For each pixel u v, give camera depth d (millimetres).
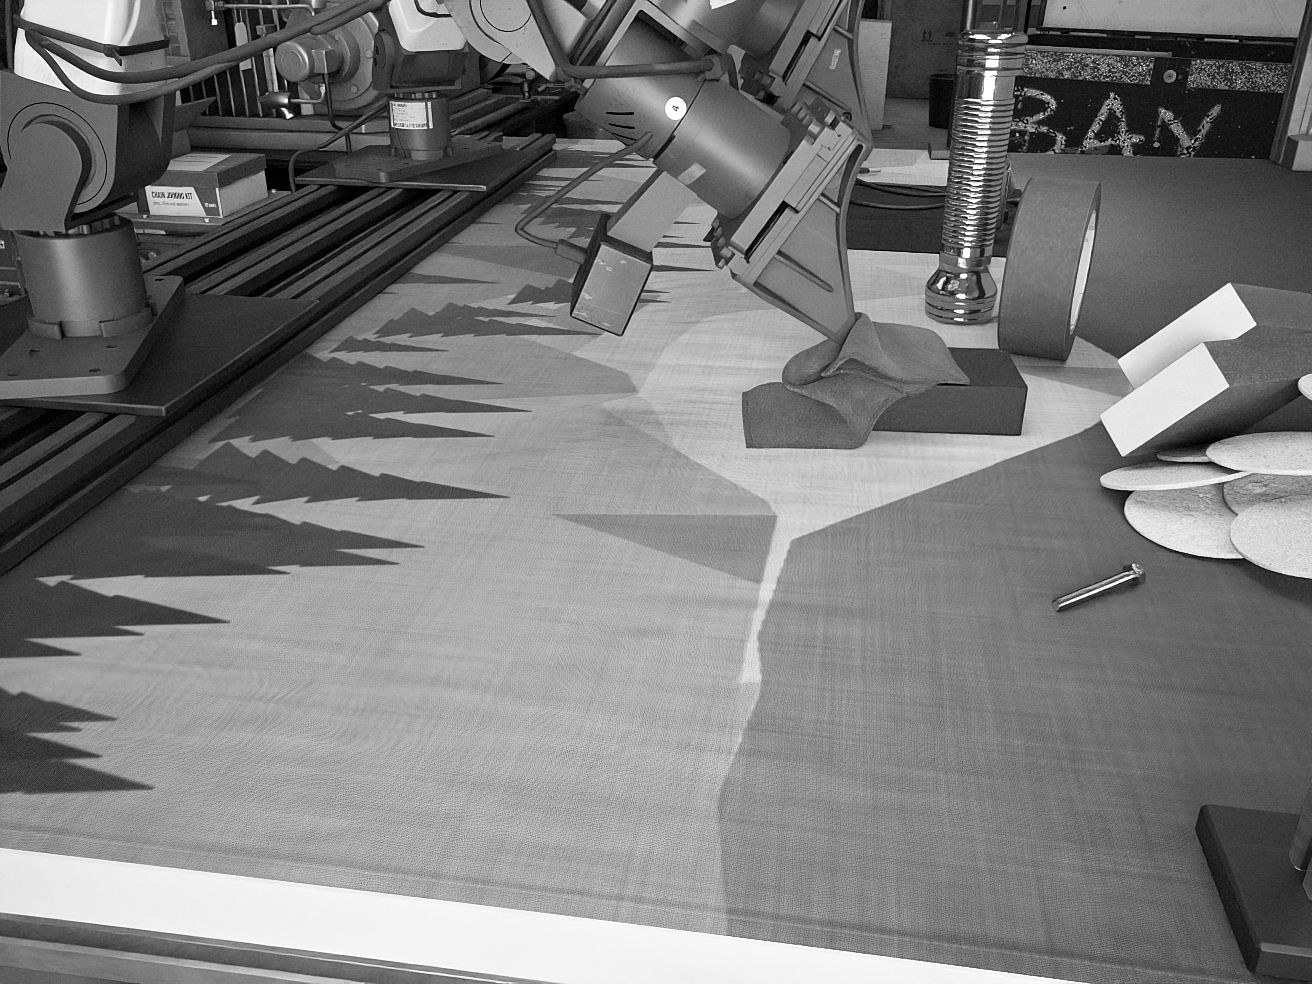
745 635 486
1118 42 3925
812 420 693
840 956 339
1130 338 839
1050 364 789
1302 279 980
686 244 1078
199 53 3275
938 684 456
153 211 2943
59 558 542
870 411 655
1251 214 1198
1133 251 1062
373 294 916
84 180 638
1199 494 590
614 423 692
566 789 399
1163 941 342
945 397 670
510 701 444
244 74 3539
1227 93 3279
